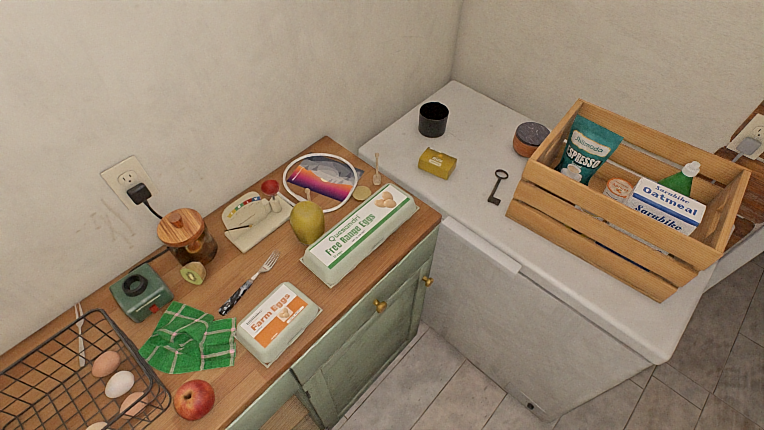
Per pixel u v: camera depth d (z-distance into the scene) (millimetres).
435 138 1316
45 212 744
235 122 954
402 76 1367
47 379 804
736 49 962
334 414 1388
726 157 1108
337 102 1190
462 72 1570
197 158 931
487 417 1601
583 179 1129
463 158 1262
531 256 1052
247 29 843
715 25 963
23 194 700
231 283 932
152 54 730
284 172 1128
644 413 1610
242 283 932
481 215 1131
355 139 1368
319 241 918
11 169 665
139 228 919
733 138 1070
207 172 975
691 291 994
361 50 1141
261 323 802
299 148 1178
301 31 949
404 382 1678
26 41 589
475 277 1263
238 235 987
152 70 746
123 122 759
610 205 888
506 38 1357
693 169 934
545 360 1269
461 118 1375
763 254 2052
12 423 757
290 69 988
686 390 1662
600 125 1094
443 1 1301
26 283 793
